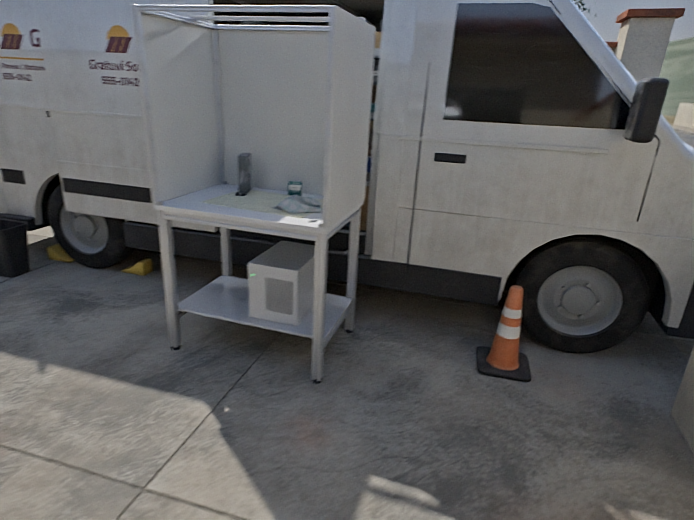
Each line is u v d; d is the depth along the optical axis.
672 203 2.198
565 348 2.621
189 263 3.682
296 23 4.103
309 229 2.001
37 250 3.800
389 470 1.776
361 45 2.046
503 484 1.741
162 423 1.962
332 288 3.350
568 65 2.161
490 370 2.410
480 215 2.455
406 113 2.408
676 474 1.836
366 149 2.389
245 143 2.626
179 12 2.635
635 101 2.000
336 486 1.694
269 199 2.409
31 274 3.346
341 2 3.066
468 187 2.426
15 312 2.812
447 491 1.697
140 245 3.174
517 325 2.372
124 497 1.614
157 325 2.735
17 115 3.185
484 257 2.521
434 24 2.279
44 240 4.033
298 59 2.384
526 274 2.557
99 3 2.763
